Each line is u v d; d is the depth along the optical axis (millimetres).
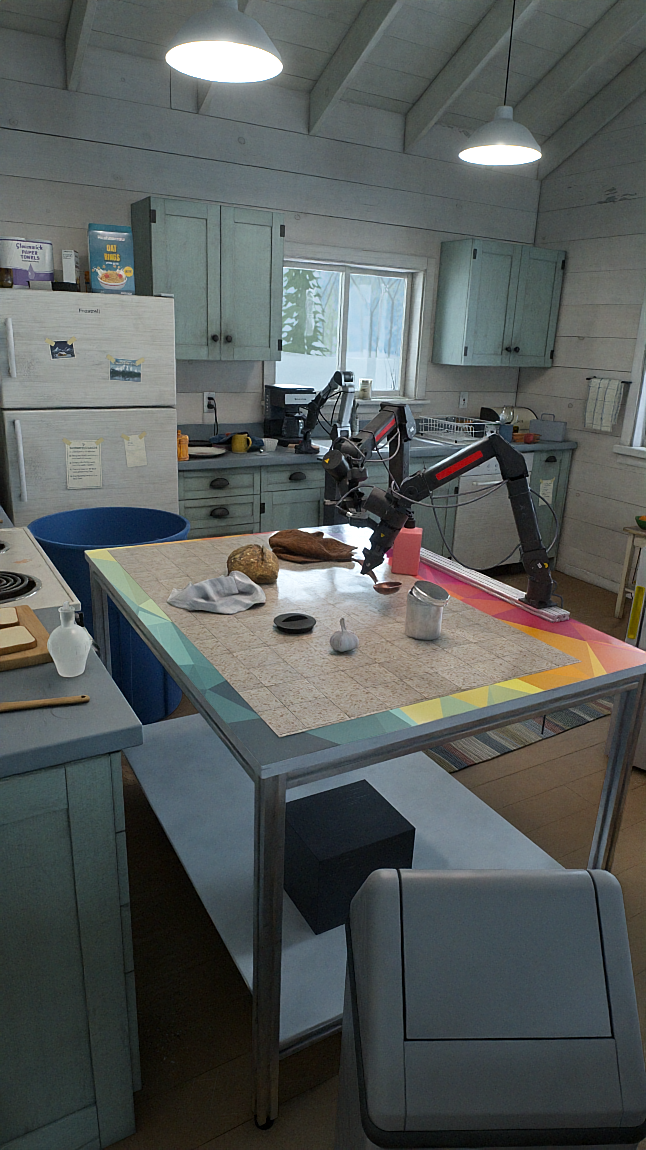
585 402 4796
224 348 3793
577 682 1500
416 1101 862
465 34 3729
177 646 1588
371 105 4122
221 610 1774
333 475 2013
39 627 1489
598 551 4860
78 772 1145
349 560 2228
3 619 1488
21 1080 1274
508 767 2763
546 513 4981
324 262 4319
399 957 921
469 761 2781
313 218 4158
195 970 1826
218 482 3673
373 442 2095
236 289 3741
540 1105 867
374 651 1602
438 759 2786
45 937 1212
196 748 2377
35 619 1529
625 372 4505
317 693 1404
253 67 2098
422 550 2311
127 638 2751
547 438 4864
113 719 1196
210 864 1861
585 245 4637
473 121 4421
